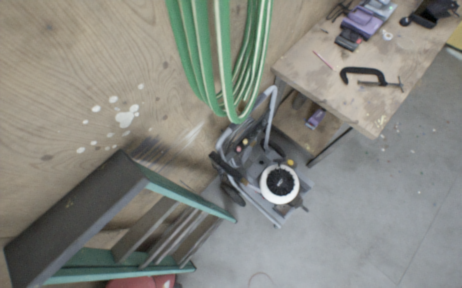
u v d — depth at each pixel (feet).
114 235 3.013
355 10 3.489
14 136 1.144
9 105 1.034
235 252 4.983
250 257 4.935
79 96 1.277
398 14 3.756
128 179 1.678
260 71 2.233
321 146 5.077
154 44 1.445
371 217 5.193
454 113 6.205
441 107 6.292
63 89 1.180
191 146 3.053
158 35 1.423
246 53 2.256
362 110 3.044
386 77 3.251
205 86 1.403
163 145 2.424
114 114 1.576
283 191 4.120
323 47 3.513
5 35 0.867
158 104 1.887
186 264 4.455
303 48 3.517
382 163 5.697
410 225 5.101
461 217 5.138
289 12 2.674
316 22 3.713
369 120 2.981
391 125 6.114
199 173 4.230
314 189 5.485
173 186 2.470
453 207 5.229
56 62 1.069
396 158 5.739
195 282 4.776
